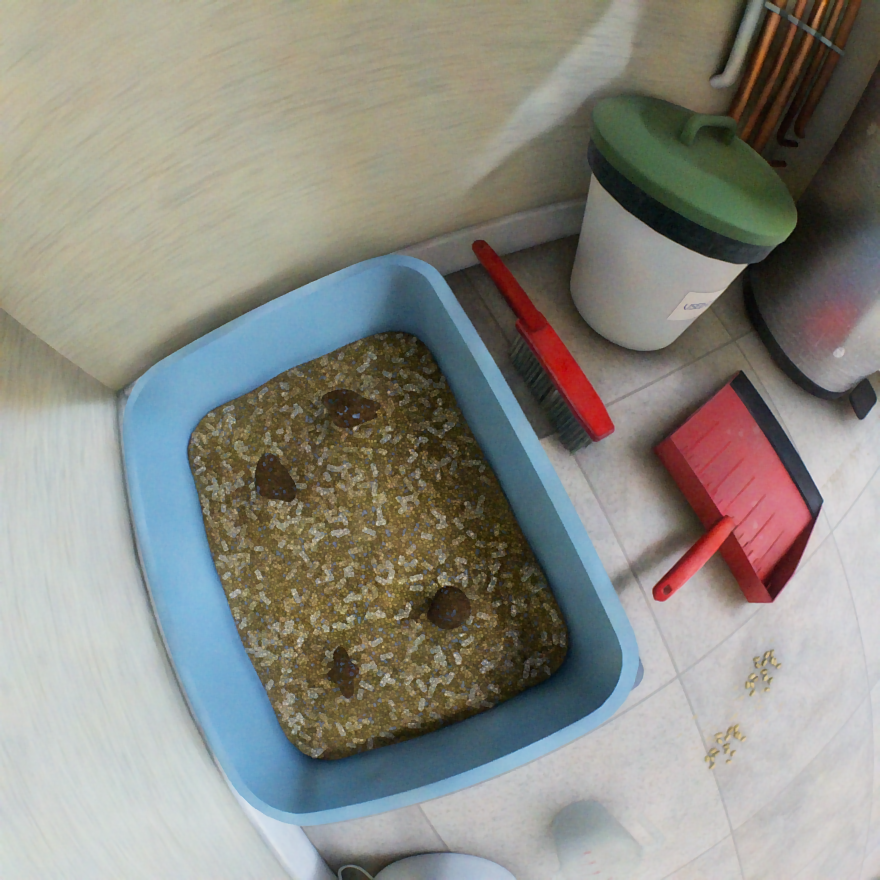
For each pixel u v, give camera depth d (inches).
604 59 11.42
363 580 15.67
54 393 12.03
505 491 16.71
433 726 13.66
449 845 12.23
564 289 20.97
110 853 4.02
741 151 10.43
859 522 15.66
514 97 12.71
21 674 5.64
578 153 16.74
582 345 19.81
